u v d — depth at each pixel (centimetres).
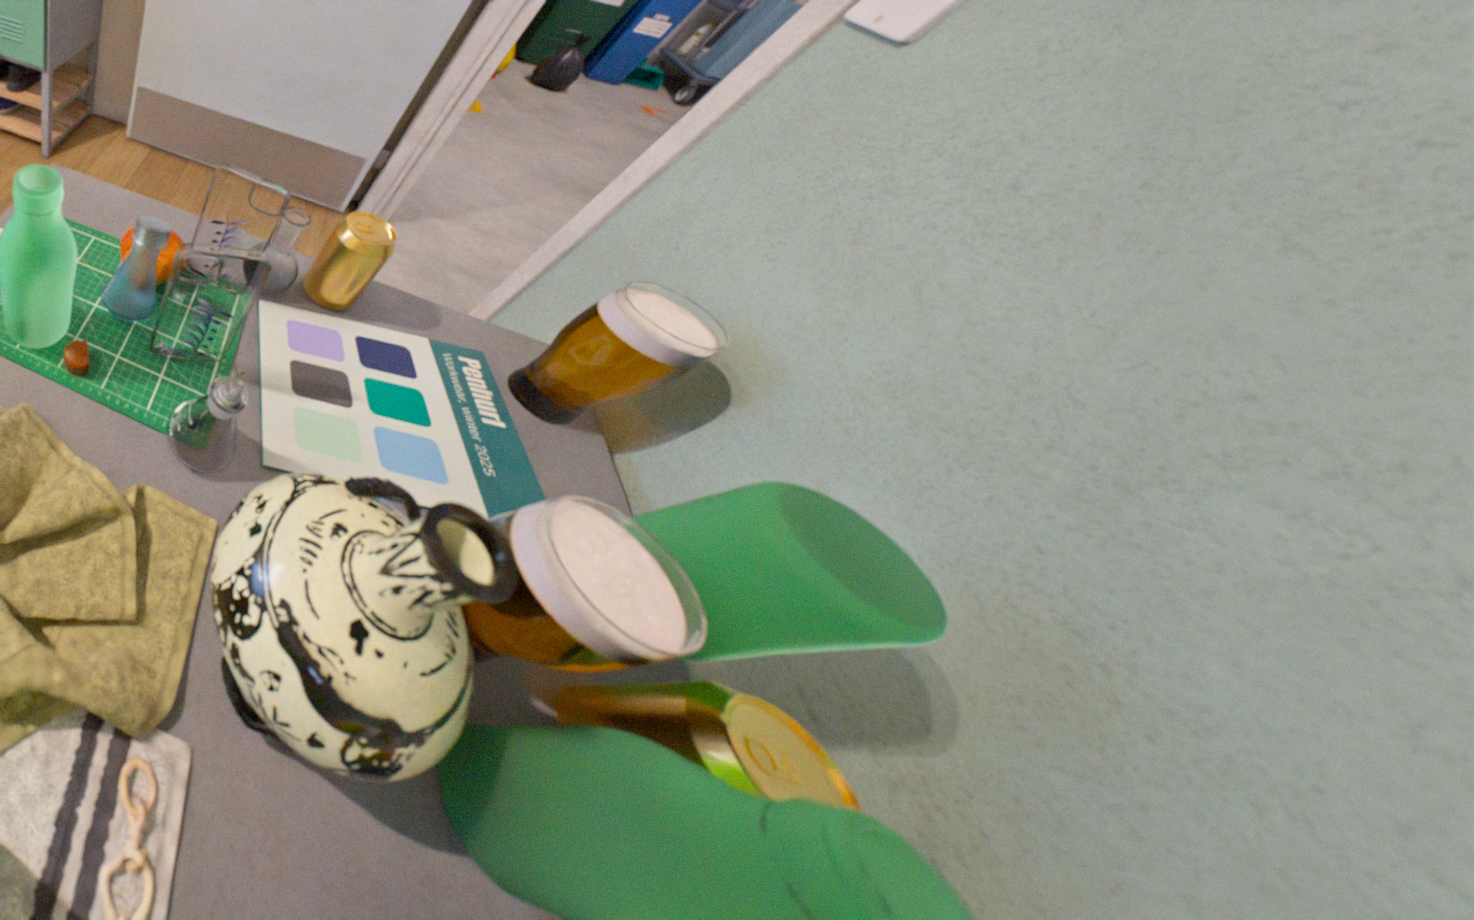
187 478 41.6
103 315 52.9
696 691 26.7
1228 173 24.7
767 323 42.0
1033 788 23.6
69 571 34.4
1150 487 23.6
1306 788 18.7
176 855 26.8
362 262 51.1
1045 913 22.3
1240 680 20.4
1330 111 22.9
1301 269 22.2
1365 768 18.0
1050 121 31.0
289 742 25.2
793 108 46.7
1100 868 21.6
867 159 39.5
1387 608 18.5
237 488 41.5
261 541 28.2
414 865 27.6
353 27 151.5
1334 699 18.8
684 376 47.1
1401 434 19.3
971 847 24.6
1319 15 24.0
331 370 50.7
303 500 29.3
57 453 40.7
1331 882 17.8
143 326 52.4
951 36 37.3
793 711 32.1
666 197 56.8
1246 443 22.0
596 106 309.4
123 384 47.1
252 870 26.8
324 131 176.0
